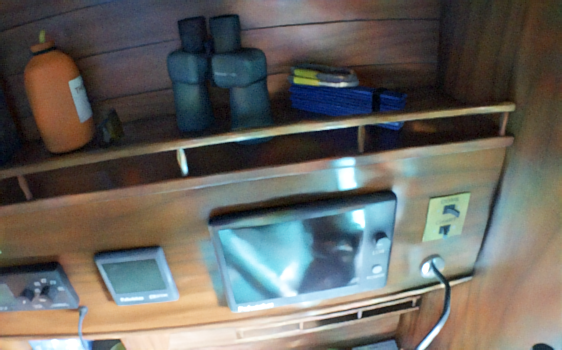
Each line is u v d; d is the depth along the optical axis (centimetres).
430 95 65.9
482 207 57.3
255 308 58.5
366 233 53.2
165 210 49.2
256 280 55.0
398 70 69.3
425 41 66.7
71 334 60.2
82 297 55.8
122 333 60.7
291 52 65.0
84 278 53.7
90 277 53.7
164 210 49.2
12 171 41.4
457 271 64.9
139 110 66.5
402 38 65.9
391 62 68.3
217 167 47.2
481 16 51.6
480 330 63.7
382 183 51.7
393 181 51.8
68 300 52.8
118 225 49.4
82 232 49.2
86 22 56.6
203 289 57.9
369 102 53.6
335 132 53.7
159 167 48.7
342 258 55.1
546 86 40.9
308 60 66.2
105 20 57.0
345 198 51.1
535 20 40.0
